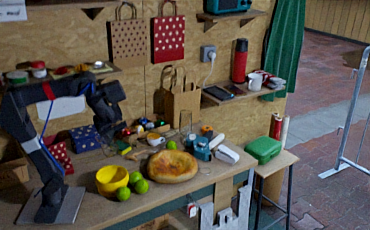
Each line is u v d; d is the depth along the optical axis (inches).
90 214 51.37
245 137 100.11
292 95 181.10
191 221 72.31
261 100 95.10
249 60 89.32
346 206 107.76
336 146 138.33
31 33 59.02
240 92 79.79
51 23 60.12
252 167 64.71
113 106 50.55
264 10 85.67
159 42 71.31
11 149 59.82
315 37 287.02
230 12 77.15
